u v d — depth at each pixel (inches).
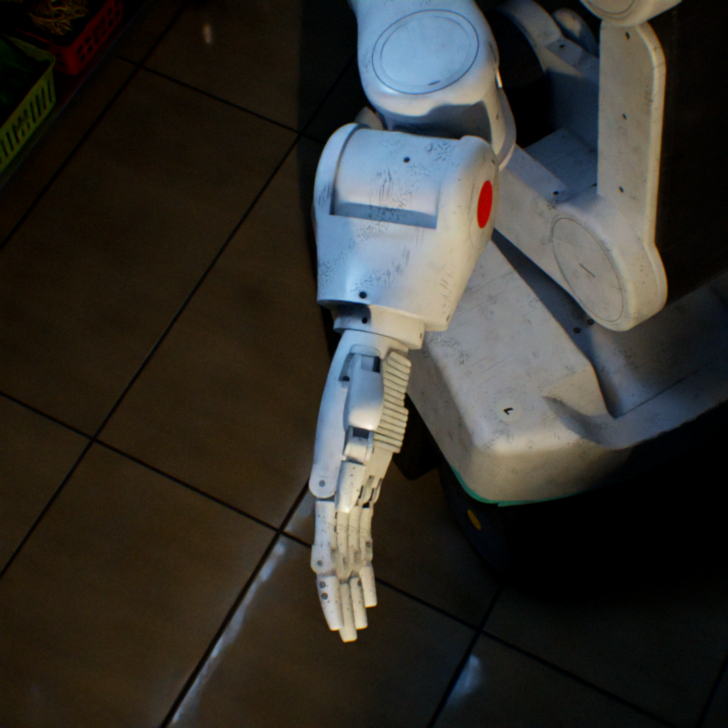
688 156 55.18
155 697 72.85
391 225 32.97
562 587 75.21
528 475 65.08
